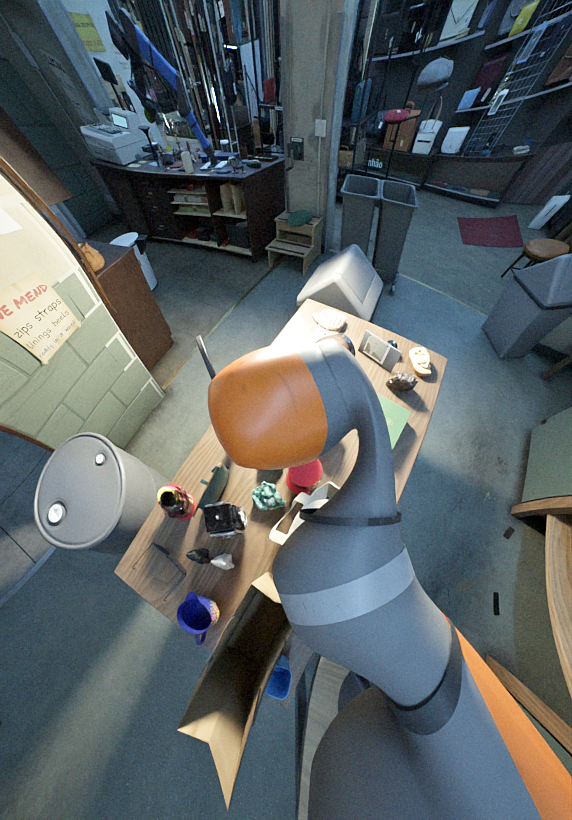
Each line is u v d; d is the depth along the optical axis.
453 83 3.059
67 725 1.102
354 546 0.215
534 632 1.172
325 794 0.198
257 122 2.927
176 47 2.717
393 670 0.180
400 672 0.179
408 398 0.995
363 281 1.304
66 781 1.054
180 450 1.736
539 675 1.116
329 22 1.311
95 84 2.288
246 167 1.880
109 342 1.295
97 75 2.290
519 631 1.171
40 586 1.328
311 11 1.330
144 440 1.771
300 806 0.584
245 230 2.321
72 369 1.139
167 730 1.062
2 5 2.263
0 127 0.854
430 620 0.200
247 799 0.992
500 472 1.572
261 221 2.286
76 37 2.197
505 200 3.473
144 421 1.835
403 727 0.196
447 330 2.129
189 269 2.586
